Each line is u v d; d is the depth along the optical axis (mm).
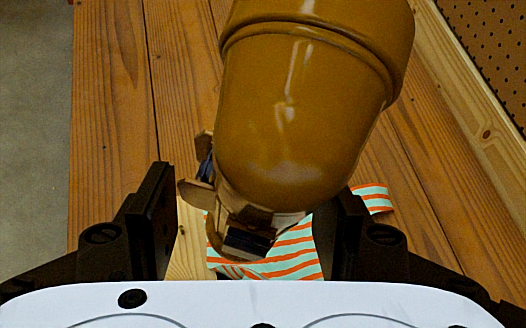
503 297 587
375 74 94
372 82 93
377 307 73
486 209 661
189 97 737
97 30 808
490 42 658
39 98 1822
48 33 2037
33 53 1959
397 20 94
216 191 130
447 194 670
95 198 618
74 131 679
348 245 113
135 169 650
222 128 95
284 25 89
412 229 632
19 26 2046
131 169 649
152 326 67
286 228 144
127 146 671
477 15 677
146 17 839
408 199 660
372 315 71
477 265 609
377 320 70
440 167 698
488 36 660
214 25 854
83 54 771
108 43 791
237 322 68
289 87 88
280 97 88
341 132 90
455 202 663
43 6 2136
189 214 575
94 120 694
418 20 825
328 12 87
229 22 100
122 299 73
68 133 1737
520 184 631
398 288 80
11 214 1529
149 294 76
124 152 665
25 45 1982
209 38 821
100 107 709
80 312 71
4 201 1554
